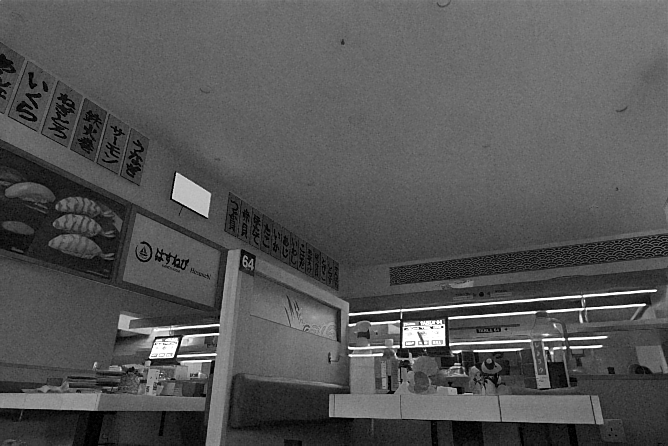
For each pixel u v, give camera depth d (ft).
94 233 10.342
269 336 5.936
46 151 9.651
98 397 5.917
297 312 6.852
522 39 8.951
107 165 10.936
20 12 8.535
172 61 9.686
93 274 10.154
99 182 10.727
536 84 10.177
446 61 9.551
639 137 12.065
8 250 8.605
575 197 15.501
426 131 11.968
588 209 16.400
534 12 8.341
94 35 9.038
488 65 9.641
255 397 5.175
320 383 6.658
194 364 12.952
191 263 13.059
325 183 14.839
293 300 6.800
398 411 4.125
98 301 10.207
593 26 8.621
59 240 9.557
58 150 9.905
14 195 8.866
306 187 15.131
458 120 11.490
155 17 8.593
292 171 14.120
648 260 17.829
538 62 9.534
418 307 9.266
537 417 3.619
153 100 10.938
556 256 19.400
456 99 10.715
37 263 8.993
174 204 12.873
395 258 22.112
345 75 10.005
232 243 15.037
